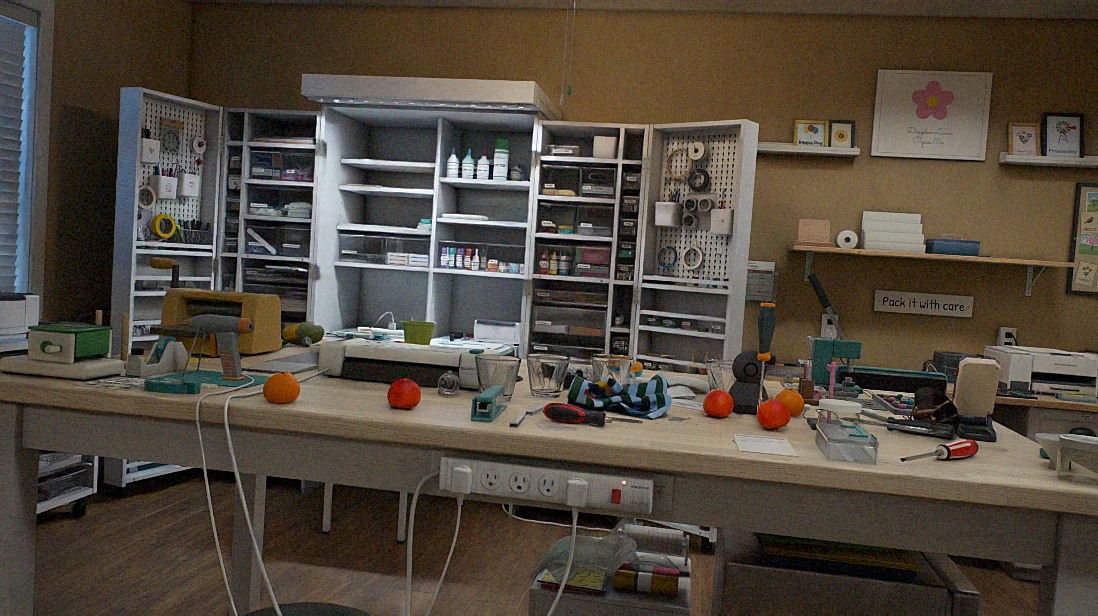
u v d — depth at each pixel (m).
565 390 1.846
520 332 3.887
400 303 4.546
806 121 4.177
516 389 1.813
